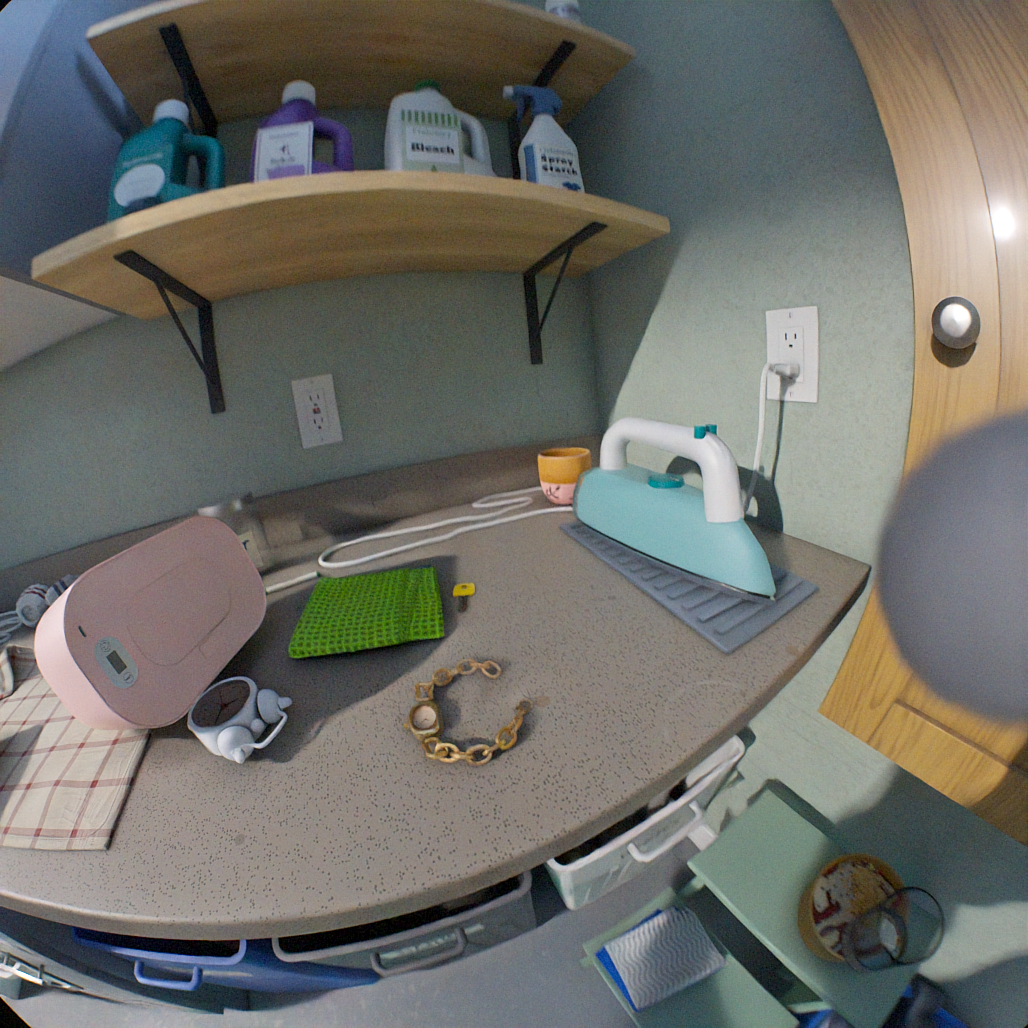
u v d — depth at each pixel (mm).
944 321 102
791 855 272
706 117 284
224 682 190
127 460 362
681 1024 157
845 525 315
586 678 227
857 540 303
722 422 456
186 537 215
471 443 630
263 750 163
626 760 161
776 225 286
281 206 225
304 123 229
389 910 95
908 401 223
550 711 202
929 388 136
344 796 143
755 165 269
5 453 215
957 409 121
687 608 275
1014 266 60
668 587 313
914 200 96
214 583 231
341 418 520
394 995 291
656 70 295
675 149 351
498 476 650
